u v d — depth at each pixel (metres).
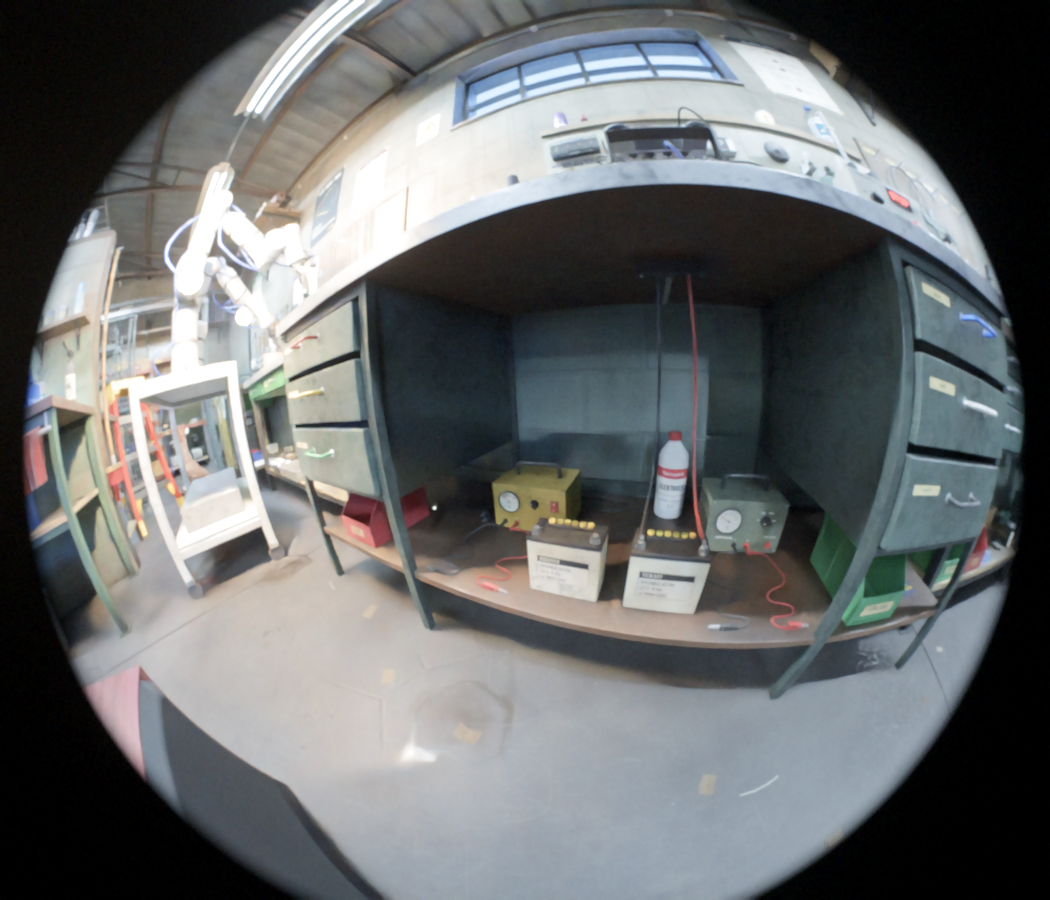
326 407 0.534
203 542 0.561
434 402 0.650
